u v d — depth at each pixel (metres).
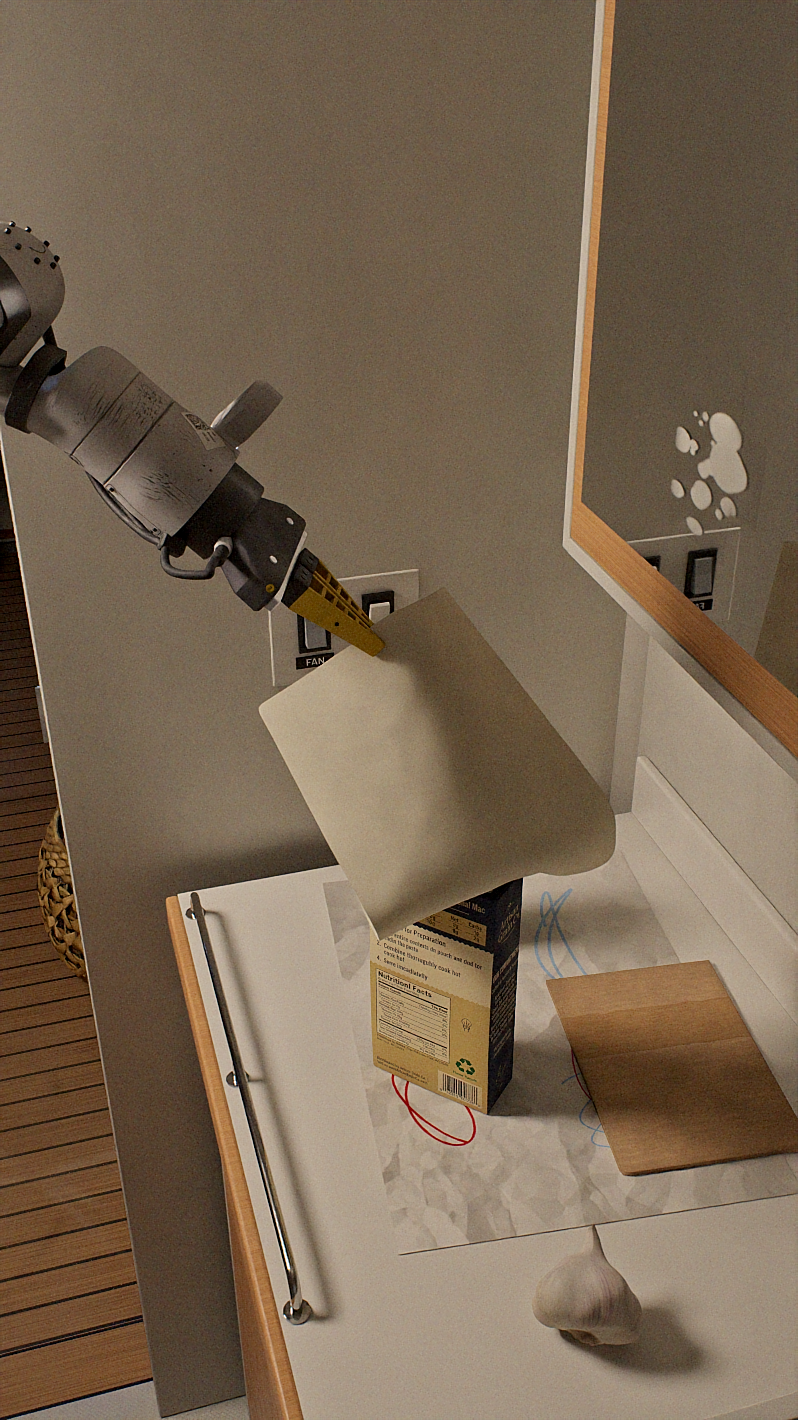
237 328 1.056
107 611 1.143
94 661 1.163
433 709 0.897
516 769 0.926
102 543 1.112
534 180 1.064
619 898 1.254
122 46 0.936
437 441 1.151
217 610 1.172
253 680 1.216
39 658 1.147
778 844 1.114
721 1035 1.093
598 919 1.228
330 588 0.880
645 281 0.898
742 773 1.156
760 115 0.738
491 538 1.213
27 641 3.569
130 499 0.825
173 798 1.255
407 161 1.029
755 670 0.839
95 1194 2.015
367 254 1.056
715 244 0.804
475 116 1.027
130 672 1.178
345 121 1.002
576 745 1.359
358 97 0.996
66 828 1.238
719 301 0.809
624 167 0.903
